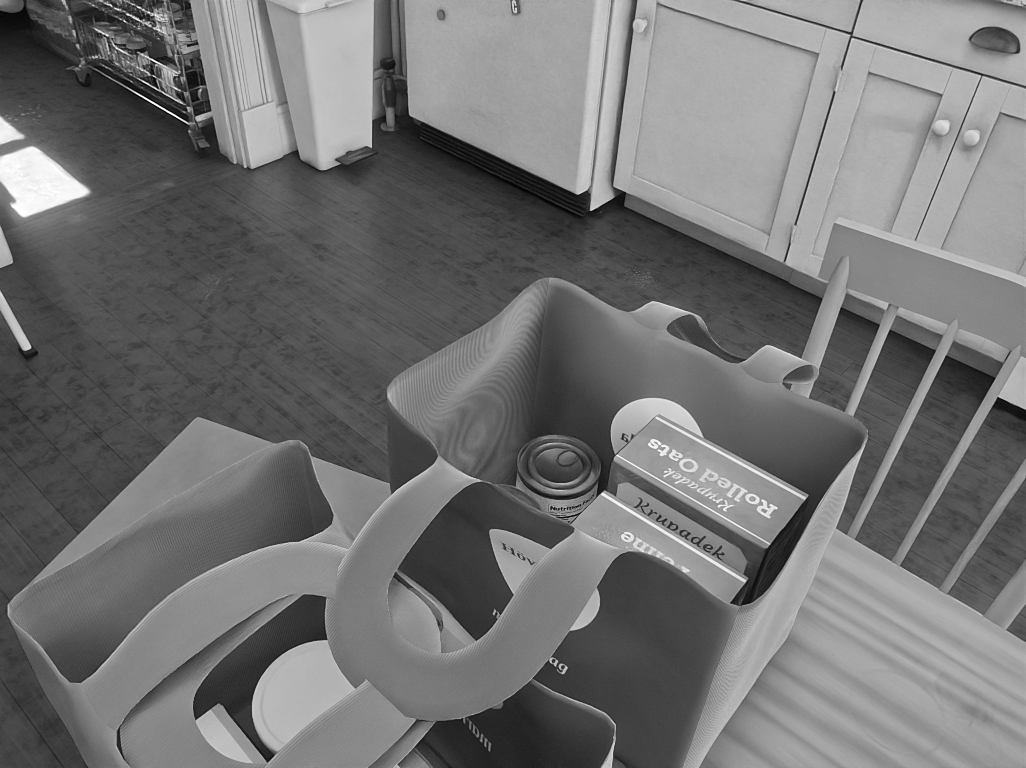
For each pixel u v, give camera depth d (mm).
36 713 1509
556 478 795
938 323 2211
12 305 2354
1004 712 757
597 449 831
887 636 809
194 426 1165
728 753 721
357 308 2395
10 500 1855
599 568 526
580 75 2437
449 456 812
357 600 521
